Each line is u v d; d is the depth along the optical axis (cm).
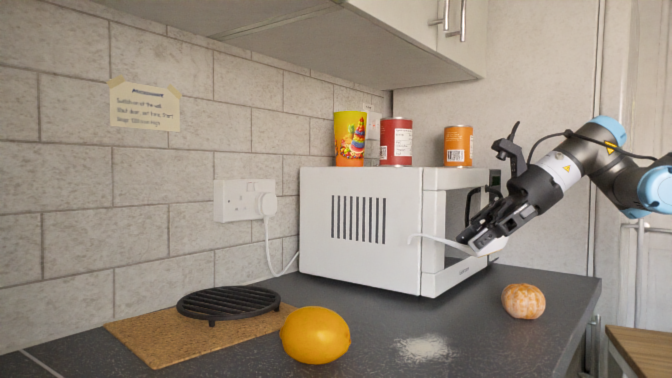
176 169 79.1
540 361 57.9
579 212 107.8
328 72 112.0
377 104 135.3
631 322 178.6
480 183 100.6
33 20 60.6
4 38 58.1
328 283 95.2
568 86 108.4
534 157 113.6
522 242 116.1
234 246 90.8
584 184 107.0
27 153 60.5
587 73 105.9
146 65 73.8
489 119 120.2
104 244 69.3
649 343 70.9
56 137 63.3
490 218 73.1
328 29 77.6
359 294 87.1
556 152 68.8
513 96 116.2
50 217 63.0
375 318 73.3
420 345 62.2
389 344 62.6
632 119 126.6
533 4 112.7
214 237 86.5
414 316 74.5
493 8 118.7
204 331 66.0
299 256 99.6
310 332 53.4
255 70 93.7
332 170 93.0
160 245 77.1
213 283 86.8
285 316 72.8
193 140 81.7
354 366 55.5
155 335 64.4
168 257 78.4
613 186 66.2
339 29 77.6
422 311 77.2
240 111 90.7
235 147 90.0
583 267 107.7
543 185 66.4
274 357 57.9
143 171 74.0
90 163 67.1
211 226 85.8
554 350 61.5
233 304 73.4
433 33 90.0
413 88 133.8
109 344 62.0
